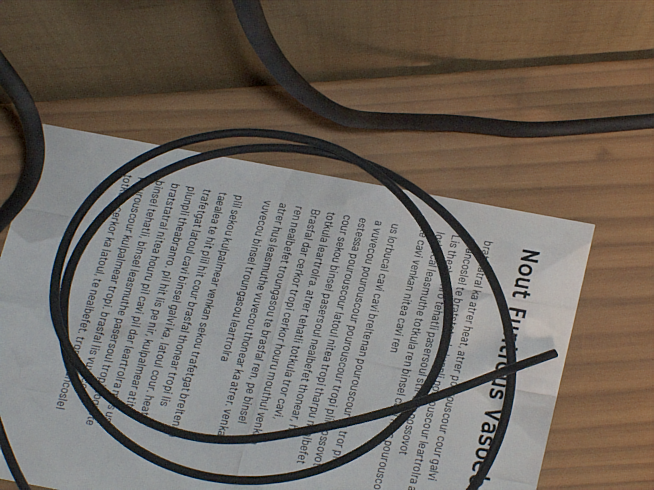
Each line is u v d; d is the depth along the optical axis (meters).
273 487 0.537
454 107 0.568
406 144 0.565
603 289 0.554
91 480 0.538
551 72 0.571
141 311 0.551
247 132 0.562
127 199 0.557
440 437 0.541
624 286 0.554
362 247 0.556
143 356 0.547
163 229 0.557
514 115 0.568
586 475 0.539
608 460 0.541
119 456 0.539
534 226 0.558
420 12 0.525
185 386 0.545
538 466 0.539
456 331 0.549
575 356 0.548
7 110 0.567
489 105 0.569
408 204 0.556
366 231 0.557
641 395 0.546
